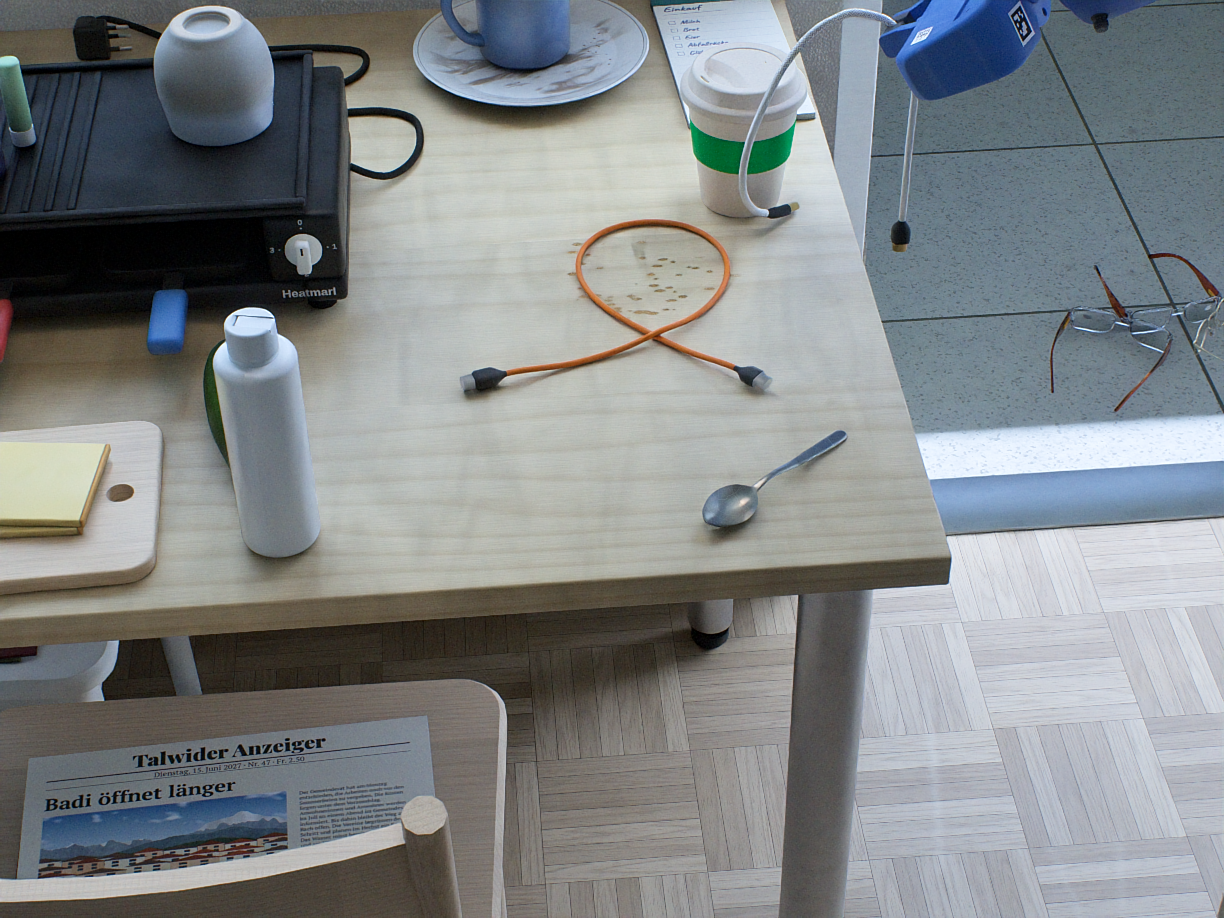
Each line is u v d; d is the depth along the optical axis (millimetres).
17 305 1499
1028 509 2475
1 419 1441
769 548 1332
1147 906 2041
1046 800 2144
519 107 1746
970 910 2040
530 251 1586
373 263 1577
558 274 1563
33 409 1449
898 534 1340
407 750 1588
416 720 1612
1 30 1874
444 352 1492
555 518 1356
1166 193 2992
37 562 1313
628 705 2252
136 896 1069
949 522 2460
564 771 2182
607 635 2333
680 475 1387
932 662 2295
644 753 2200
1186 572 2397
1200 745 2198
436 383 1465
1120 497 2489
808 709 1465
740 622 2346
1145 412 2618
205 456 1408
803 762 1501
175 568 1325
